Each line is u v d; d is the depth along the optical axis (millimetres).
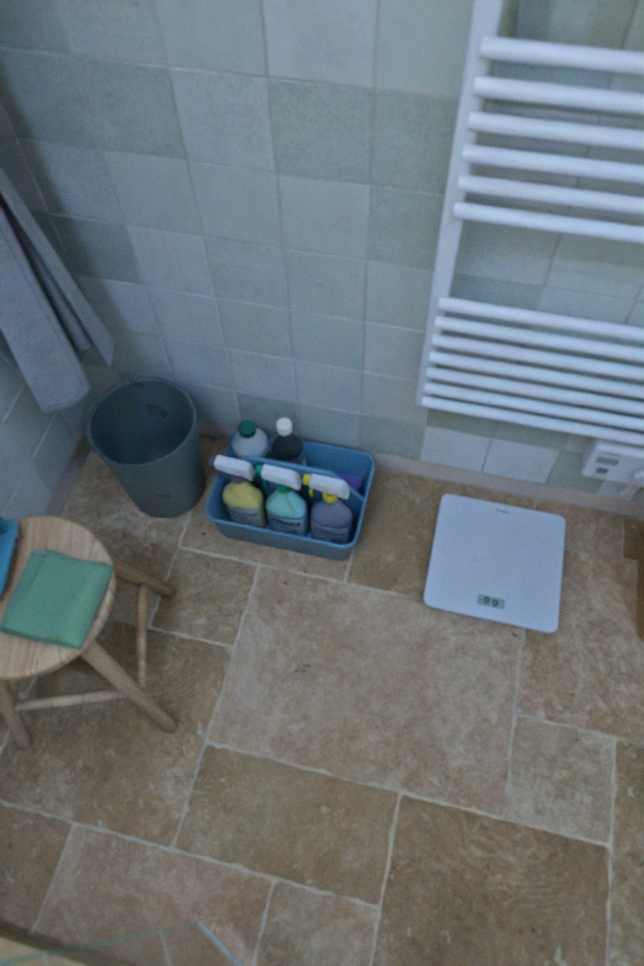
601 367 1174
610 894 1328
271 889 1348
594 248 1092
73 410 1715
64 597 1169
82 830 1407
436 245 1160
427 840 1381
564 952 1284
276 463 1580
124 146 1141
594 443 1380
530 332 1155
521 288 1193
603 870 1347
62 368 1281
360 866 1362
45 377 1271
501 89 827
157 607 1640
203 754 1474
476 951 1288
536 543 1667
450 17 863
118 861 1378
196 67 996
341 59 939
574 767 1440
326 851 1377
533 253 1127
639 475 1379
